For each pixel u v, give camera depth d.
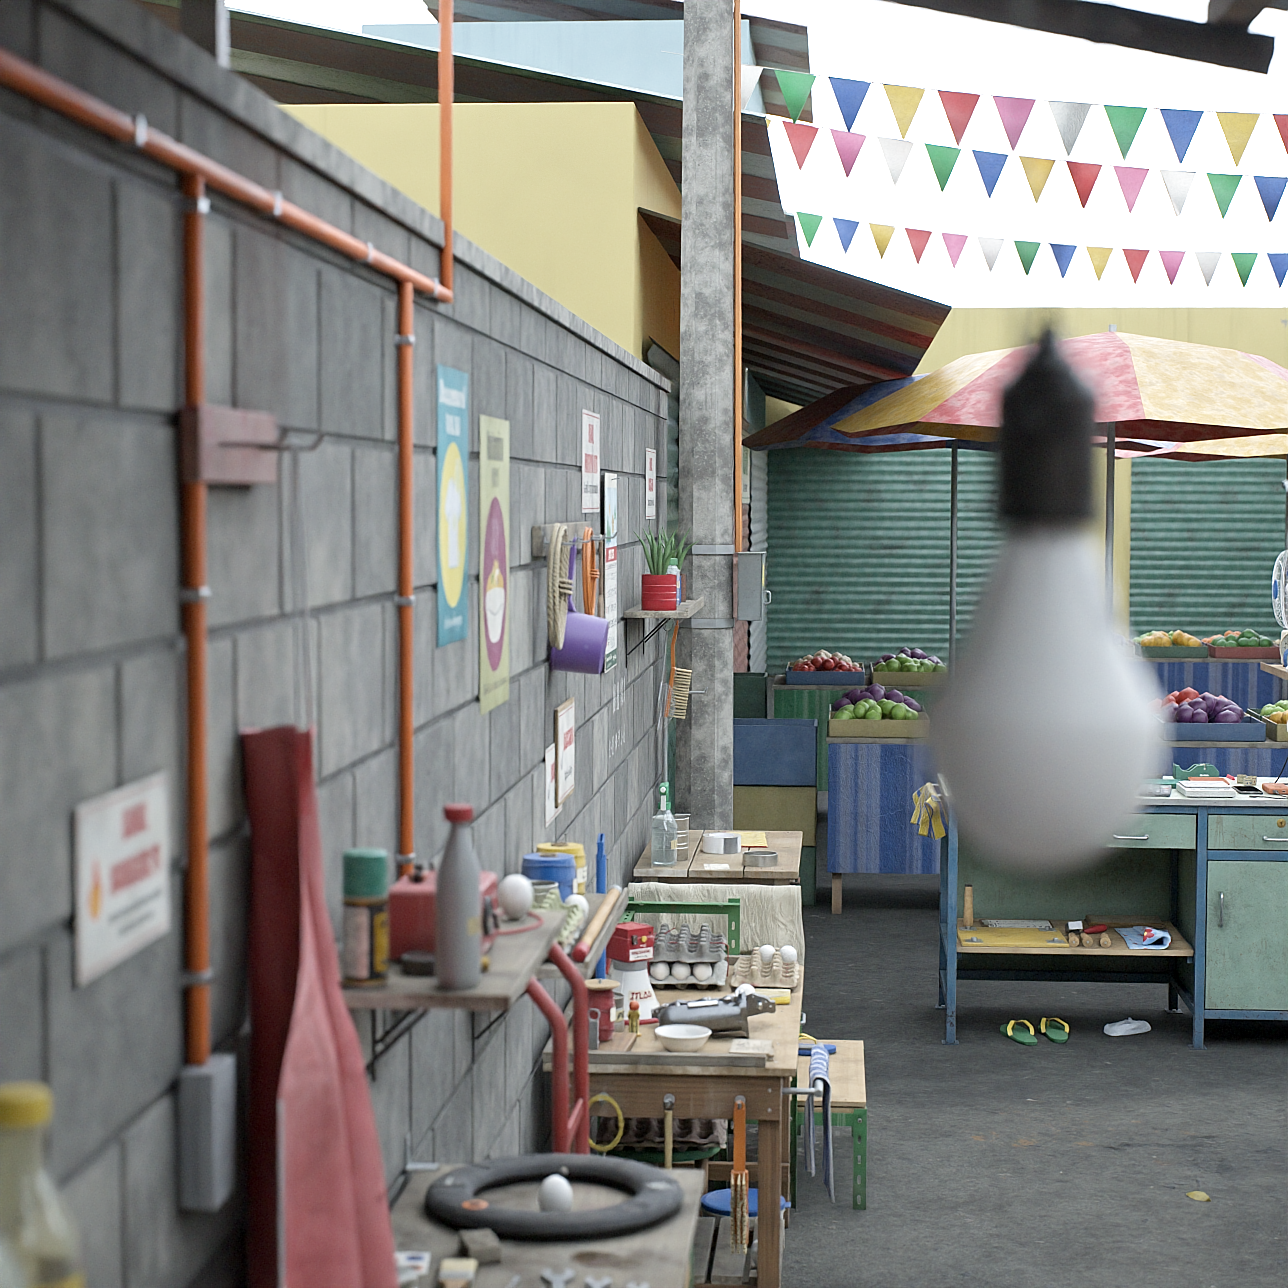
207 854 2.355
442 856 2.739
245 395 2.483
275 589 2.622
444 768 3.767
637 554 7.365
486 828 4.227
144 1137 2.142
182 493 2.251
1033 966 8.487
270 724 2.606
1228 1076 7.482
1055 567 0.786
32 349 1.828
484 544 4.158
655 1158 5.609
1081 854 0.794
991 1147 6.651
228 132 2.406
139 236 2.102
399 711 3.350
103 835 1.998
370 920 2.740
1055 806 0.775
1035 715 0.771
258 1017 2.492
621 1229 3.129
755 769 10.546
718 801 8.099
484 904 2.894
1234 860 8.416
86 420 1.960
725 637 8.089
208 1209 2.244
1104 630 0.787
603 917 4.353
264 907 2.499
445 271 3.657
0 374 1.758
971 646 0.796
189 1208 2.247
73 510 1.930
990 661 0.786
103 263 2.002
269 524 2.592
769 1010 5.243
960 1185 6.280
